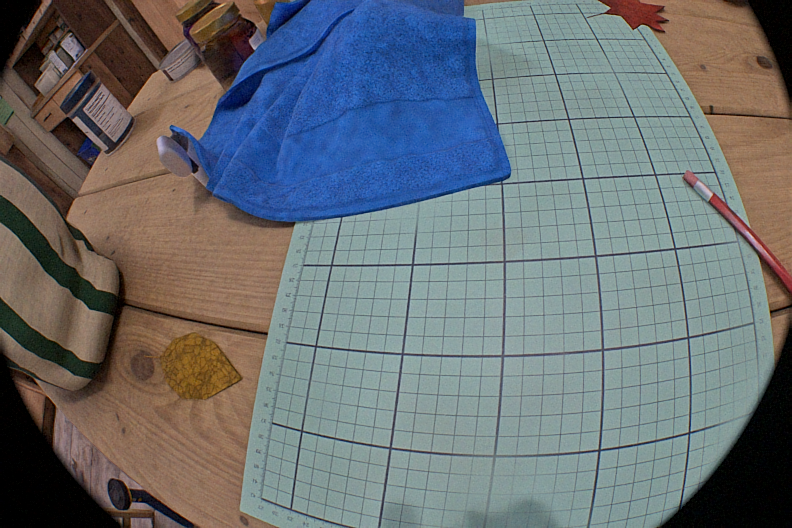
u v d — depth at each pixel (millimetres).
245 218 269
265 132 285
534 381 150
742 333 115
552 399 142
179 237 286
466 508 125
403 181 230
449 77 245
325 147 255
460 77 246
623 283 158
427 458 145
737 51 204
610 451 118
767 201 140
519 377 153
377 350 183
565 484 117
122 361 234
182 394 201
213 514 148
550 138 219
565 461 123
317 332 198
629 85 221
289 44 336
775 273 116
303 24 342
